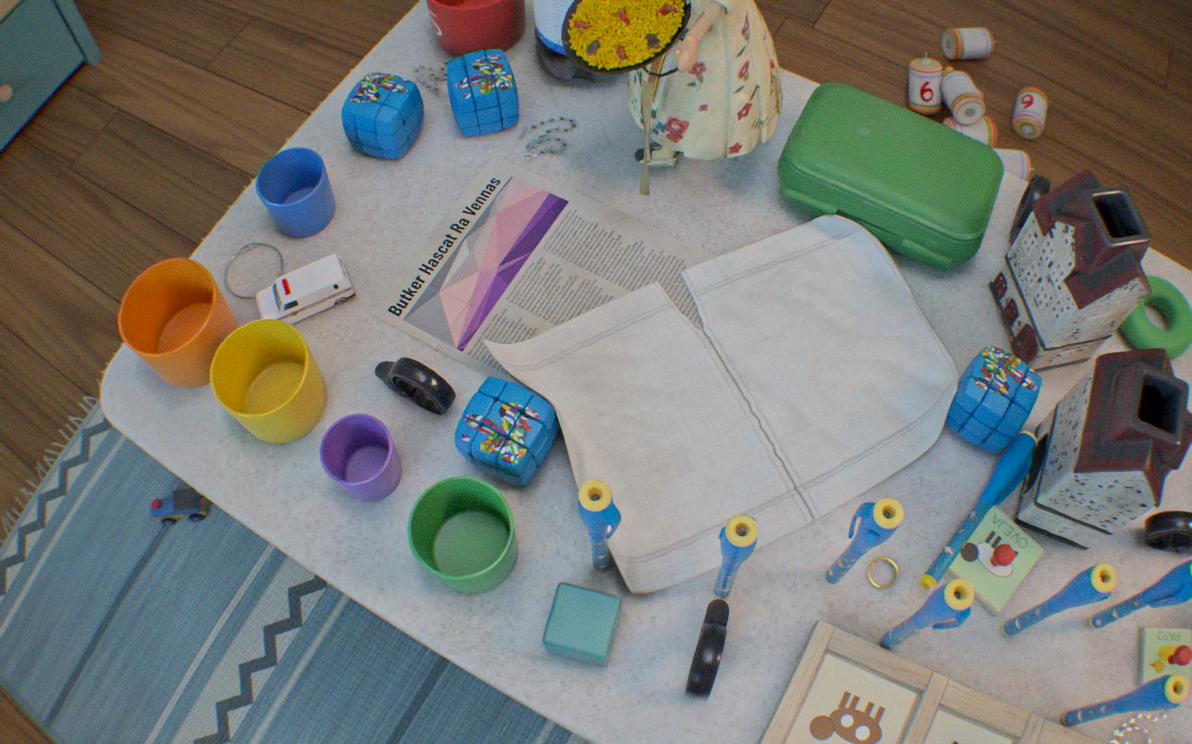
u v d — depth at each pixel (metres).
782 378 0.654
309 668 1.058
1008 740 0.536
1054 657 0.565
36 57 1.386
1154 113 1.477
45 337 1.266
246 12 1.571
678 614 0.584
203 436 0.636
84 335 1.267
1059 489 0.539
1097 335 0.618
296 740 1.017
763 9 1.554
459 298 0.685
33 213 1.374
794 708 0.544
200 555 1.117
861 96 0.700
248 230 0.715
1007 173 0.743
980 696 0.544
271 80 1.487
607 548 0.555
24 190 1.397
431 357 0.664
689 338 0.668
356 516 0.611
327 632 1.079
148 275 0.630
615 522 0.480
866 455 0.629
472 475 0.625
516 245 0.705
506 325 0.675
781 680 0.564
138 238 1.344
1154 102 1.490
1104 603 0.581
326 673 1.056
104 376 0.657
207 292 0.666
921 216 0.654
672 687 0.563
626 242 0.707
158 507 1.097
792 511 0.612
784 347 0.665
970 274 0.698
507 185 0.731
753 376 0.655
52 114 1.477
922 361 0.660
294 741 1.017
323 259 0.668
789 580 0.594
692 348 0.664
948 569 0.587
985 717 0.537
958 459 0.630
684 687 0.563
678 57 0.560
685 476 0.623
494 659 0.570
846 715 0.547
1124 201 0.552
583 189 0.730
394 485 0.613
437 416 0.644
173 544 1.122
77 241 1.345
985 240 0.712
